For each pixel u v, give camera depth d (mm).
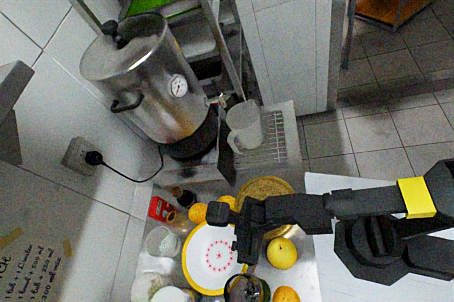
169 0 782
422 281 631
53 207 584
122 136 852
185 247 753
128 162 863
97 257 685
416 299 617
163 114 630
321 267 716
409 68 1824
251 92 1586
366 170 1549
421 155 1493
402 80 1791
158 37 531
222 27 1202
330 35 1318
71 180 640
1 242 475
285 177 818
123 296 759
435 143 1503
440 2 2049
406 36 1981
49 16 641
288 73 1551
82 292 627
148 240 776
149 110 607
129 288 788
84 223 660
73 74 689
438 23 1948
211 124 781
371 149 1607
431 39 1892
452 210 328
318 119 1847
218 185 882
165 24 549
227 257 740
